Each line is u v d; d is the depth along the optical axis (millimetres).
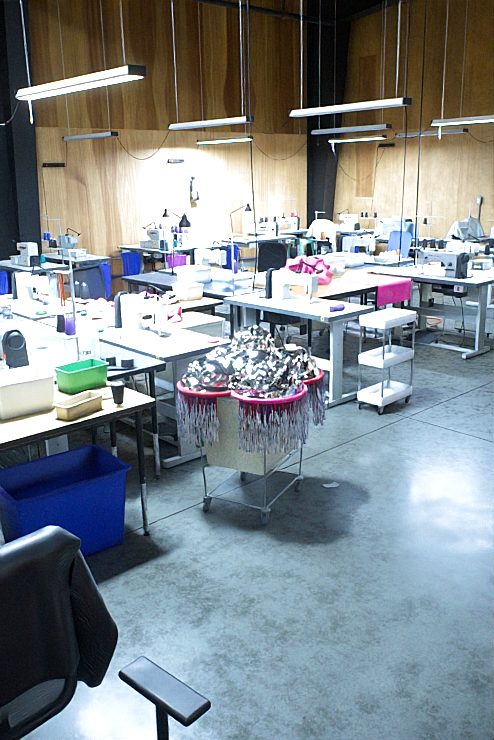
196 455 4489
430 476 4165
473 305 9229
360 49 12024
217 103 11238
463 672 2543
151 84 10354
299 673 2557
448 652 2650
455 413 5222
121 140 10198
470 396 5602
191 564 3286
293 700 2427
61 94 9448
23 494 3448
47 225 9679
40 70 9191
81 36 9480
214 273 7382
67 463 3572
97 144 9952
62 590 1601
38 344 4515
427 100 11271
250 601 2992
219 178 11564
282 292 5746
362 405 5354
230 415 3544
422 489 3999
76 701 2445
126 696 2463
